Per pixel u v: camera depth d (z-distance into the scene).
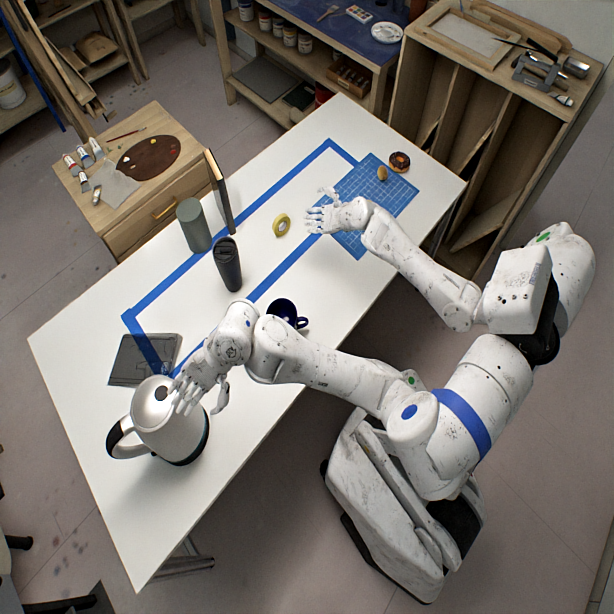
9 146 2.665
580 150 2.675
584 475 1.598
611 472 1.604
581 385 1.799
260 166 1.511
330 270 1.257
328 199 1.416
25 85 2.669
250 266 1.263
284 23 2.208
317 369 0.681
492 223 1.793
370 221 0.965
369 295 1.209
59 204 2.374
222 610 1.363
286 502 1.543
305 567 1.431
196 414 0.892
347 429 1.375
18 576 1.398
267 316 0.662
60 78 1.450
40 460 1.611
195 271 1.252
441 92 1.960
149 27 3.364
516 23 1.446
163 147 1.415
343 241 1.315
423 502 1.241
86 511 1.517
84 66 2.700
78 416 1.010
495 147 1.746
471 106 1.873
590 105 1.487
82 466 0.947
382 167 1.443
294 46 2.262
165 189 1.346
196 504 0.908
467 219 2.193
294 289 1.219
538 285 0.469
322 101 2.364
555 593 1.392
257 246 1.306
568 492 1.565
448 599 1.384
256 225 1.354
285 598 1.383
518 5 1.498
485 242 2.108
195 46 3.358
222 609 1.364
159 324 1.152
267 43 2.285
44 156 2.607
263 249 1.300
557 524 1.507
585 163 2.605
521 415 1.726
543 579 1.414
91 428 0.994
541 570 1.429
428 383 1.801
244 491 1.562
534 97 1.258
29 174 2.515
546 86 1.259
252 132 2.739
